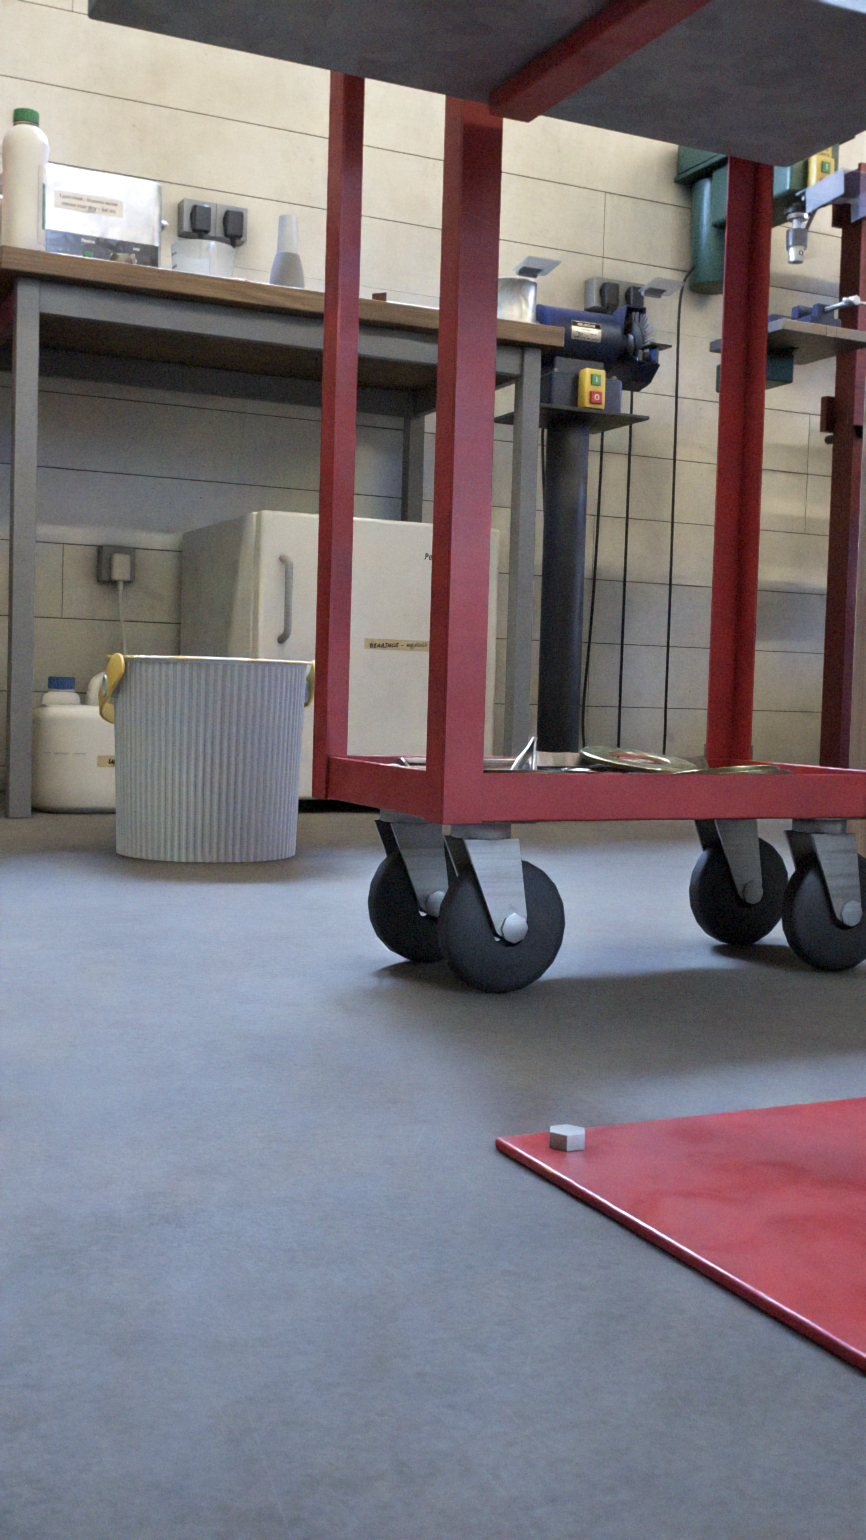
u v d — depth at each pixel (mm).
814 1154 727
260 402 3145
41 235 2429
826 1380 498
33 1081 840
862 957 1262
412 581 2734
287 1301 550
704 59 913
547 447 3201
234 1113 789
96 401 3003
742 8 844
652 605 3577
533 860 2030
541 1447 449
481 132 1020
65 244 2658
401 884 1222
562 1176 684
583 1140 723
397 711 2736
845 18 853
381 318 2606
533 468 2780
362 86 1244
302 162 3154
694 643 3633
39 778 2537
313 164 3165
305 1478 427
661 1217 632
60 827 2293
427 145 3270
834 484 3504
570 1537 401
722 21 861
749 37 881
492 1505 416
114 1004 1047
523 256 3382
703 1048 967
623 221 3486
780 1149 733
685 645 3622
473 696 1042
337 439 1252
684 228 3556
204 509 3107
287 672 1937
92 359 2929
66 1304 541
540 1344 520
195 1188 670
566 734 3200
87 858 1903
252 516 2652
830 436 3533
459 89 969
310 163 3162
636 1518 411
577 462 3173
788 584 3740
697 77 939
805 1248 601
